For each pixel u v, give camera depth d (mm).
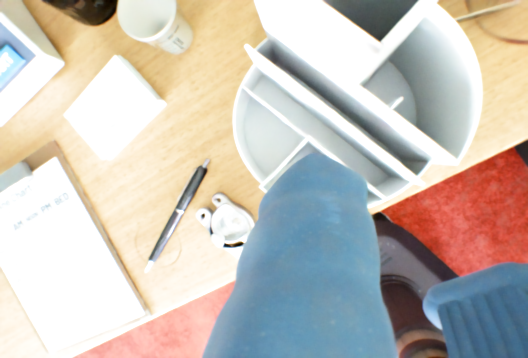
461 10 176
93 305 263
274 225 55
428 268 810
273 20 129
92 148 233
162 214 240
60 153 254
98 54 238
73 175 254
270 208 65
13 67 222
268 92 207
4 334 301
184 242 238
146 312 251
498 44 174
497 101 177
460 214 953
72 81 247
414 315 645
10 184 258
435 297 99
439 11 119
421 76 165
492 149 181
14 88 234
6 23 209
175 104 227
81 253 259
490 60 176
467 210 947
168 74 226
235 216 212
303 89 148
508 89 175
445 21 120
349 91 142
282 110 206
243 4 206
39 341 289
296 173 70
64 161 254
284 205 60
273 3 112
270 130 210
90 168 252
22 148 267
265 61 150
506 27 172
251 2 205
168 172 235
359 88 129
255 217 222
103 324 262
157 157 235
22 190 267
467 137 122
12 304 293
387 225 855
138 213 245
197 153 227
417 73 167
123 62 221
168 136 231
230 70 214
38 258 272
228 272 232
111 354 1360
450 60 133
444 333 90
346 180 66
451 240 967
